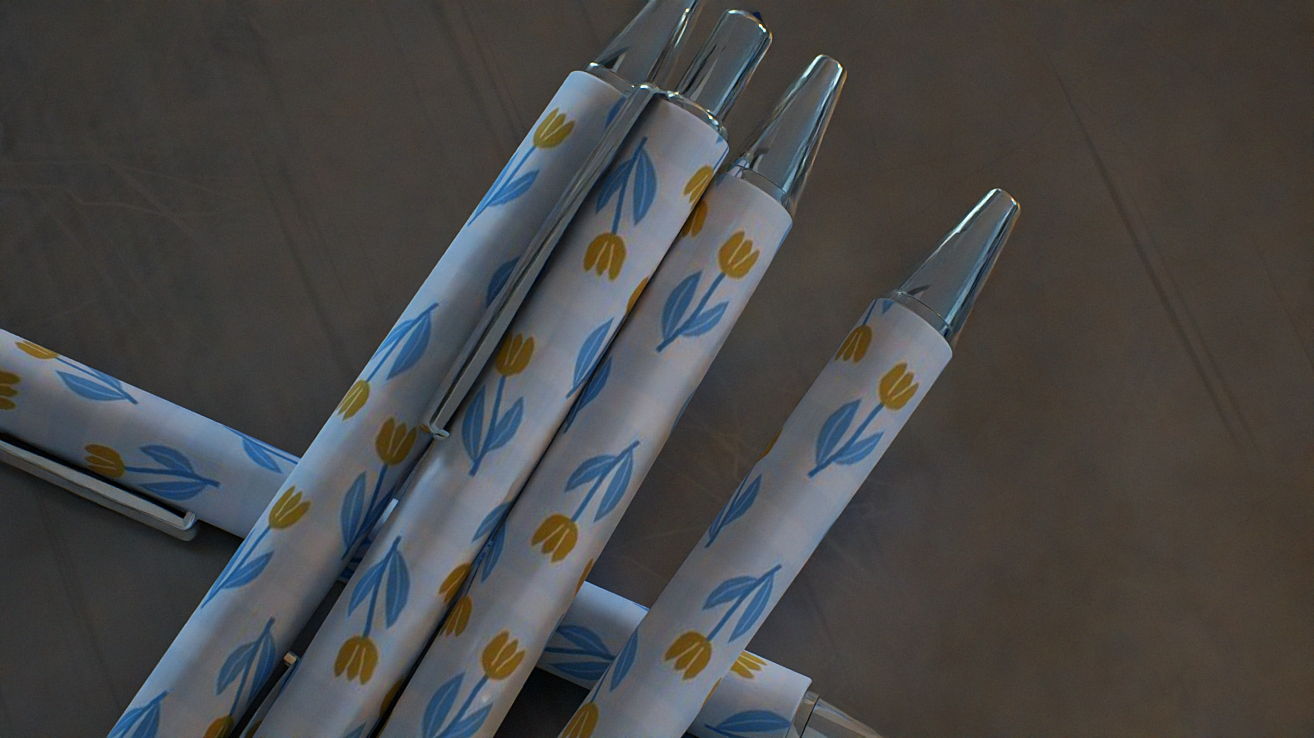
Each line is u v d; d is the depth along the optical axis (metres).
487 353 0.358
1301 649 0.373
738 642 0.355
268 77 0.398
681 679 0.351
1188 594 0.376
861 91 0.398
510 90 0.398
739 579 0.354
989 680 0.372
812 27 0.401
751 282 0.365
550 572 0.355
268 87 0.397
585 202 0.363
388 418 0.359
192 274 0.388
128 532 0.377
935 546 0.377
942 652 0.373
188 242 0.390
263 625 0.355
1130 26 0.402
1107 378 0.385
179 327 0.386
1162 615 0.375
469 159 0.394
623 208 0.360
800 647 0.373
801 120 0.368
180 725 0.353
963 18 0.402
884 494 0.380
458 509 0.355
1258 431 0.383
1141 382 0.385
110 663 0.371
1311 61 0.400
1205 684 0.372
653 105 0.364
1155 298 0.389
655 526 0.378
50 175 0.393
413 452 0.361
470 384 0.358
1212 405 0.384
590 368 0.361
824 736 0.360
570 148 0.365
